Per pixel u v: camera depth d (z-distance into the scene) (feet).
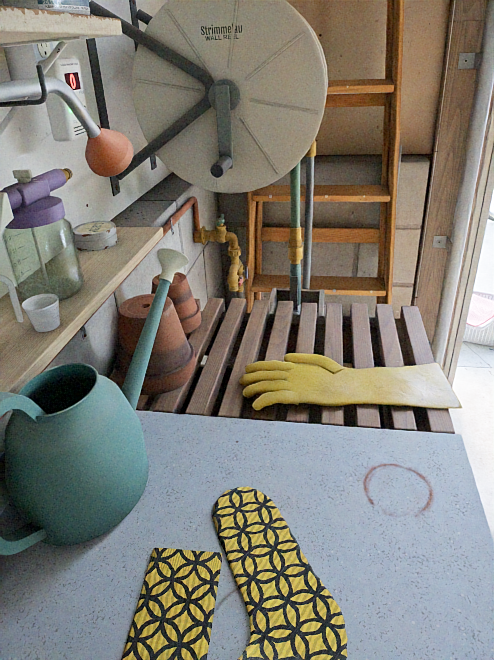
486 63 4.045
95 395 1.589
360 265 5.279
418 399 2.193
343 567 1.522
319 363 2.441
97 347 2.600
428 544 1.574
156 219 3.422
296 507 1.736
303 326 2.858
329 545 1.594
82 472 1.509
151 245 2.877
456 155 4.726
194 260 4.478
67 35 1.631
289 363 2.428
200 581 1.490
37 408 1.465
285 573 1.500
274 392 2.218
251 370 2.428
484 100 4.191
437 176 4.858
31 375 1.738
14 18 1.259
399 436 2.021
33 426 1.477
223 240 4.303
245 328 3.150
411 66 4.509
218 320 3.112
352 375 2.356
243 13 2.794
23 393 1.593
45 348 1.838
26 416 1.455
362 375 2.360
